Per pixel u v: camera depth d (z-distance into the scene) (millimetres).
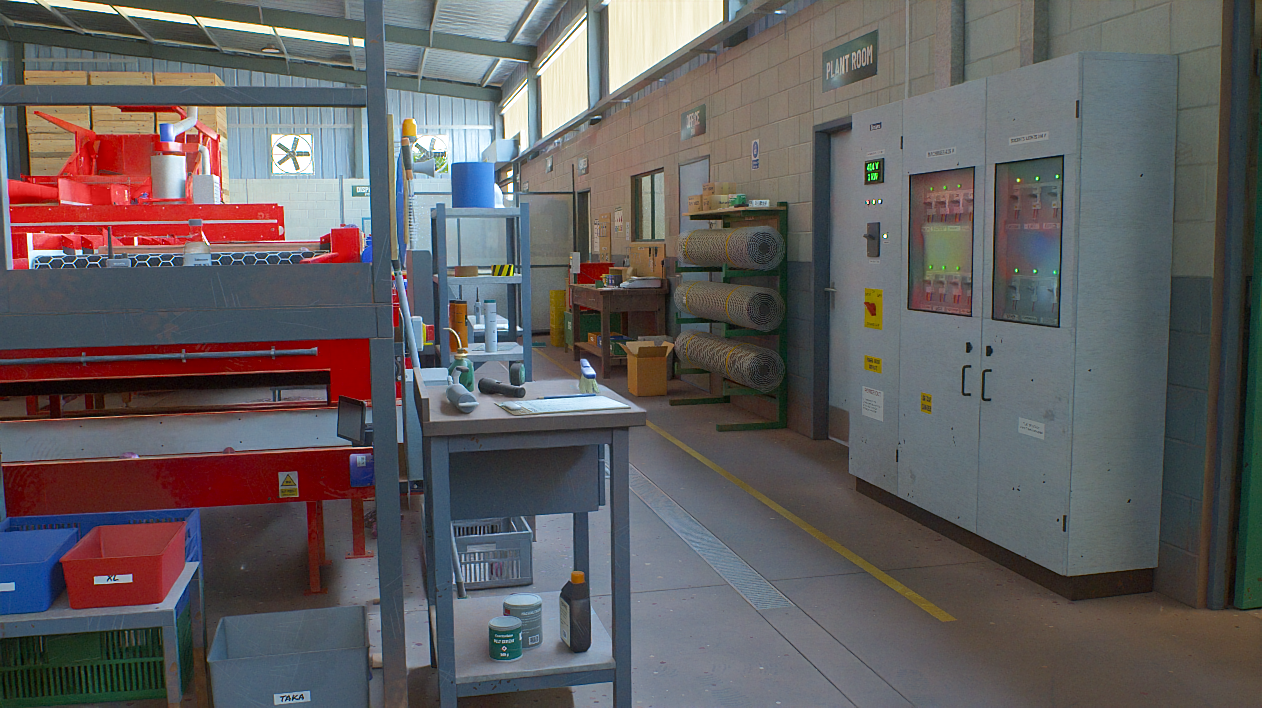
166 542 2940
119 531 2913
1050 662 3387
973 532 4530
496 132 25238
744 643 3601
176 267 2527
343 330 2628
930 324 4829
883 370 5305
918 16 5668
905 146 4993
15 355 4284
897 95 5935
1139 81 3789
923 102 4811
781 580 4269
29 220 12199
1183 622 3711
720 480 6083
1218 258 3707
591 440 2841
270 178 24415
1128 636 3593
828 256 7154
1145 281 3878
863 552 4637
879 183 5271
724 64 8857
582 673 2903
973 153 4422
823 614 3871
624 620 2908
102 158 19944
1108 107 3771
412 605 4018
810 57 7101
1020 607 3905
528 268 4738
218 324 2560
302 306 2600
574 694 3206
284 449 4489
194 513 3451
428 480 3233
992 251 4313
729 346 7903
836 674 3328
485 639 3089
